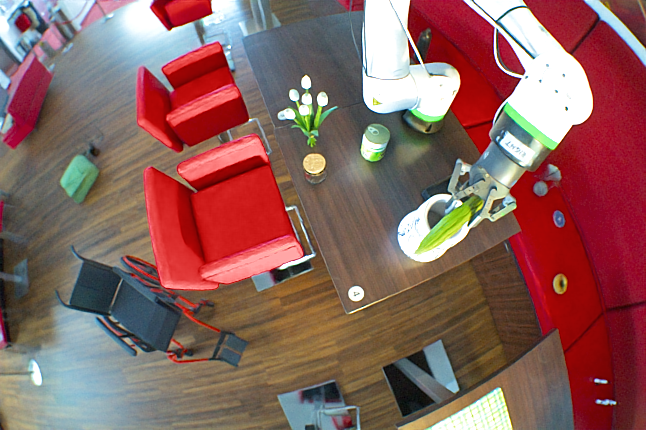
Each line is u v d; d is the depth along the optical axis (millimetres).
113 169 2095
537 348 667
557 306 1008
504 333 1550
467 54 1459
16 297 1692
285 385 1587
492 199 421
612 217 872
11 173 2230
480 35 1272
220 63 1260
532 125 292
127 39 2814
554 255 1083
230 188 1069
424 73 665
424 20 1606
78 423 1353
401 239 706
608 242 921
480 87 1391
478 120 1316
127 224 1930
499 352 1591
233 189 1066
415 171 852
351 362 1628
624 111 635
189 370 1606
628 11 334
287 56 1023
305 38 1061
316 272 1806
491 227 793
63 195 2046
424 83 667
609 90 672
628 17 357
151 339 1246
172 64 1113
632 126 620
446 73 670
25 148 2340
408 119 881
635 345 701
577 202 1090
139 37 2784
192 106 1004
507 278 1403
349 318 1714
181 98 1219
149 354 1630
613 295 903
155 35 2744
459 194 457
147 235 1899
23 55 3501
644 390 534
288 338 1682
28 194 2087
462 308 1705
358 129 901
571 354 924
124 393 1515
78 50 2987
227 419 1501
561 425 553
